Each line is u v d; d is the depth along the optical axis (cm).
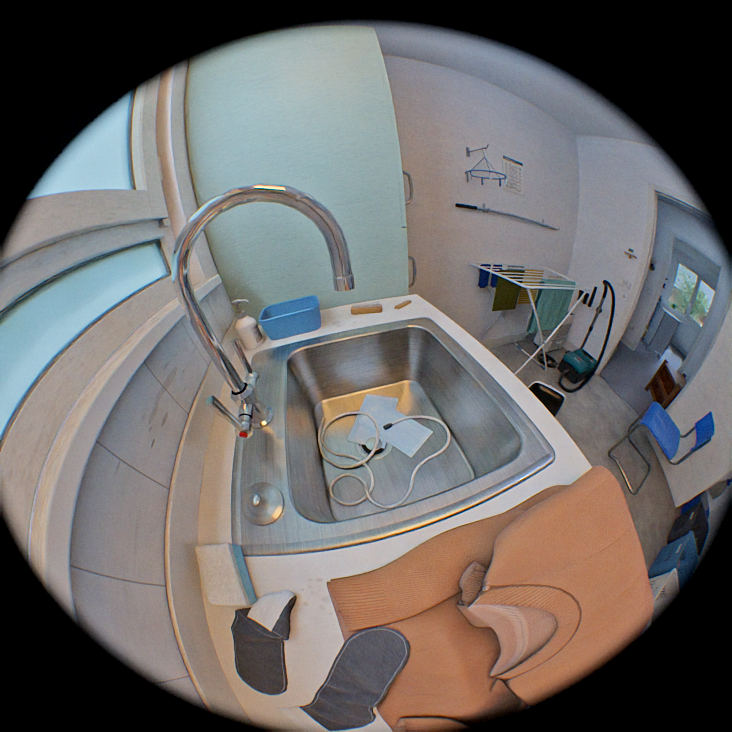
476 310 158.6
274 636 9.5
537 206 94.7
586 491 13.1
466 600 11.5
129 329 22.3
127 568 6.4
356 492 43.8
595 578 5.5
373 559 19.0
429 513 22.4
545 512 13.7
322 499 38.5
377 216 52.1
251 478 27.8
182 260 15.8
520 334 190.4
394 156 37.7
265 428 34.9
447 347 47.2
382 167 40.3
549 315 118.9
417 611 11.9
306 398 58.4
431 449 50.0
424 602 12.4
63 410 8.4
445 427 53.4
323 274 62.1
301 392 54.9
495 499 22.3
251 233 46.8
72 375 10.5
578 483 14.6
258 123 21.2
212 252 46.6
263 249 51.4
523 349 186.8
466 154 68.2
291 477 28.7
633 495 56.6
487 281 131.3
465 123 49.3
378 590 15.1
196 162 24.1
